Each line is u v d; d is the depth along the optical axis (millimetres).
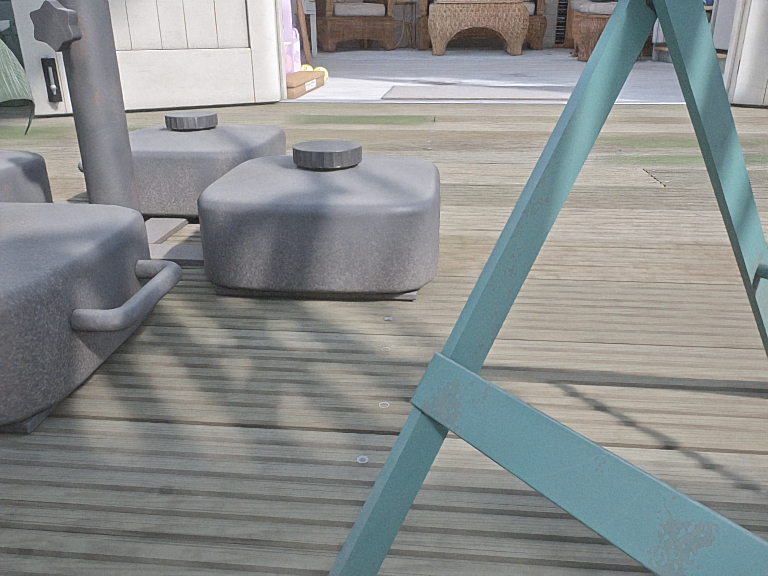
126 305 450
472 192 1027
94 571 319
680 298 630
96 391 475
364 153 1346
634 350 529
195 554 328
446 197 999
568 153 250
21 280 409
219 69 2047
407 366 507
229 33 2036
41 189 803
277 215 588
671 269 708
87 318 438
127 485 378
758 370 498
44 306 415
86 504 363
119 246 506
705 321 581
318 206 585
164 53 1961
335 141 701
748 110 1954
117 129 684
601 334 558
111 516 354
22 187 764
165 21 1945
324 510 358
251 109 2050
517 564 325
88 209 555
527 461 204
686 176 1127
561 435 199
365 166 687
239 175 679
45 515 355
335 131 1624
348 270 602
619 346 536
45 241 472
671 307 610
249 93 2113
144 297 466
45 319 417
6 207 559
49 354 423
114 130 682
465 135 1550
